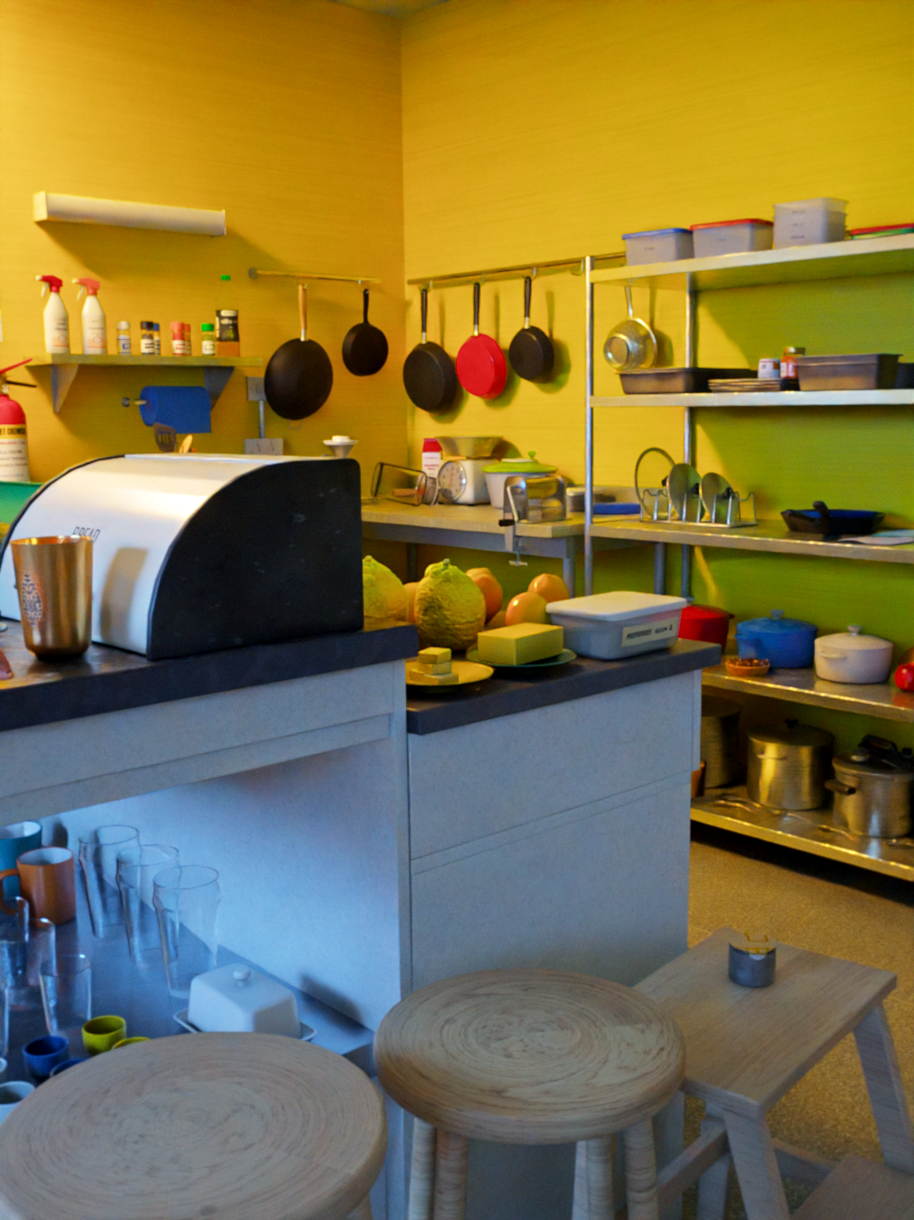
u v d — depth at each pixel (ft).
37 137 12.682
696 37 12.425
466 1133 3.672
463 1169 3.804
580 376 14.062
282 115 14.581
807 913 10.175
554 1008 4.285
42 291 12.494
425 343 15.404
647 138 13.008
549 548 12.432
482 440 14.504
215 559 4.076
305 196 14.915
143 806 6.233
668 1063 3.912
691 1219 6.338
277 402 14.695
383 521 13.810
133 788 3.991
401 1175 4.968
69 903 6.072
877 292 11.330
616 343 13.055
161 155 13.617
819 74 11.496
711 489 11.763
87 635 4.026
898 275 11.163
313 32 14.739
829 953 9.422
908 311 11.133
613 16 13.146
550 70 13.868
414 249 15.858
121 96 13.234
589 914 5.560
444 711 4.742
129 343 13.272
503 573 15.340
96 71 13.020
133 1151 3.134
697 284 12.009
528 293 14.034
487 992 4.410
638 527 11.727
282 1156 3.107
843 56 11.302
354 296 15.556
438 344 15.309
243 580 4.157
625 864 5.694
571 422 14.241
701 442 12.951
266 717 4.270
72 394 13.236
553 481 12.514
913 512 11.319
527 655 5.241
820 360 10.197
